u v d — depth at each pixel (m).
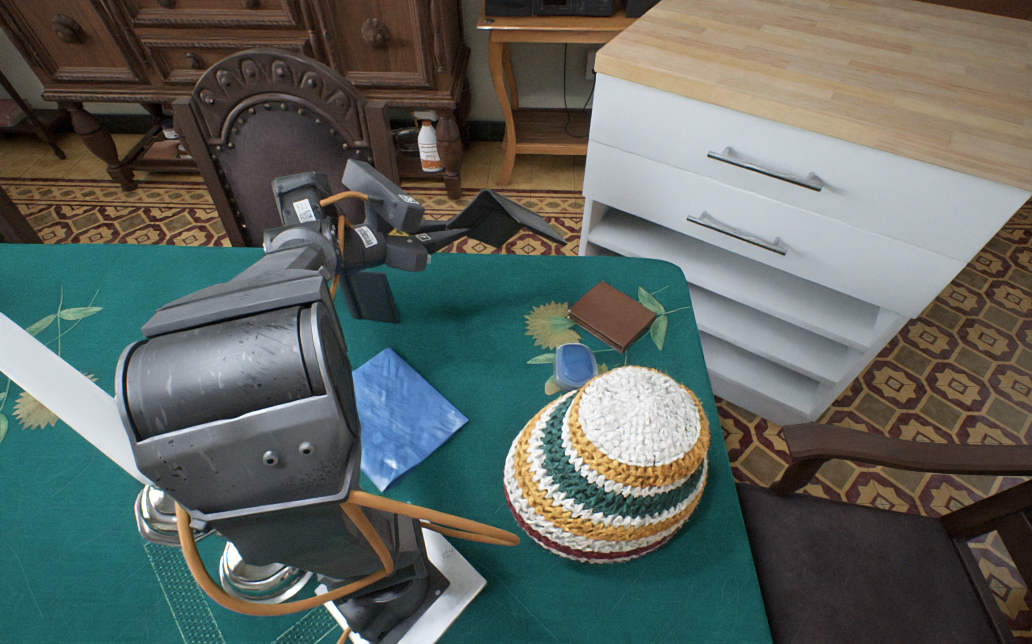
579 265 0.885
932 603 0.799
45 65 1.816
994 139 0.805
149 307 0.827
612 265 0.885
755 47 1.024
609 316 0.788
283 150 0.970
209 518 0.221
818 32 1.070
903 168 0.865
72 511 0.617
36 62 1.826
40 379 0.290
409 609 0.519
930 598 0.803
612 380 0.510
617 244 1.376
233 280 0.291
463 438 0.677
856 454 0.760
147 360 0.211
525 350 0.769
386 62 1.781
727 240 1.144
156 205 2.202
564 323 0.803
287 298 0.246
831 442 0.766
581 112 2.267
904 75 0.945
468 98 2.274
